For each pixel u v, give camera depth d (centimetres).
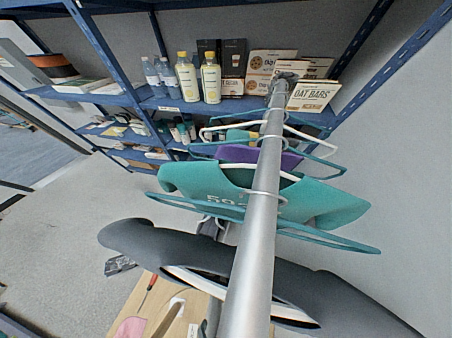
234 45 57.2
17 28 88.0
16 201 167.8
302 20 54.8
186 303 54.9
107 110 140.4
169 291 59.0
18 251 129.4
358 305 15.2
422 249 20.7
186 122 90.6
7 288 110.5
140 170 182.5
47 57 81.4
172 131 95.2
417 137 25.9
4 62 106.0
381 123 34.5
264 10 55.0
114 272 106.2
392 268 23.4
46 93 85.2
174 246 18.8
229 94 69.0
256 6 54.6
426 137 24.6
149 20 67.2
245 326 6.1
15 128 304.2
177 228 141.2
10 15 78.6
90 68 100.6
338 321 12.3
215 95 62.1
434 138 23.4
